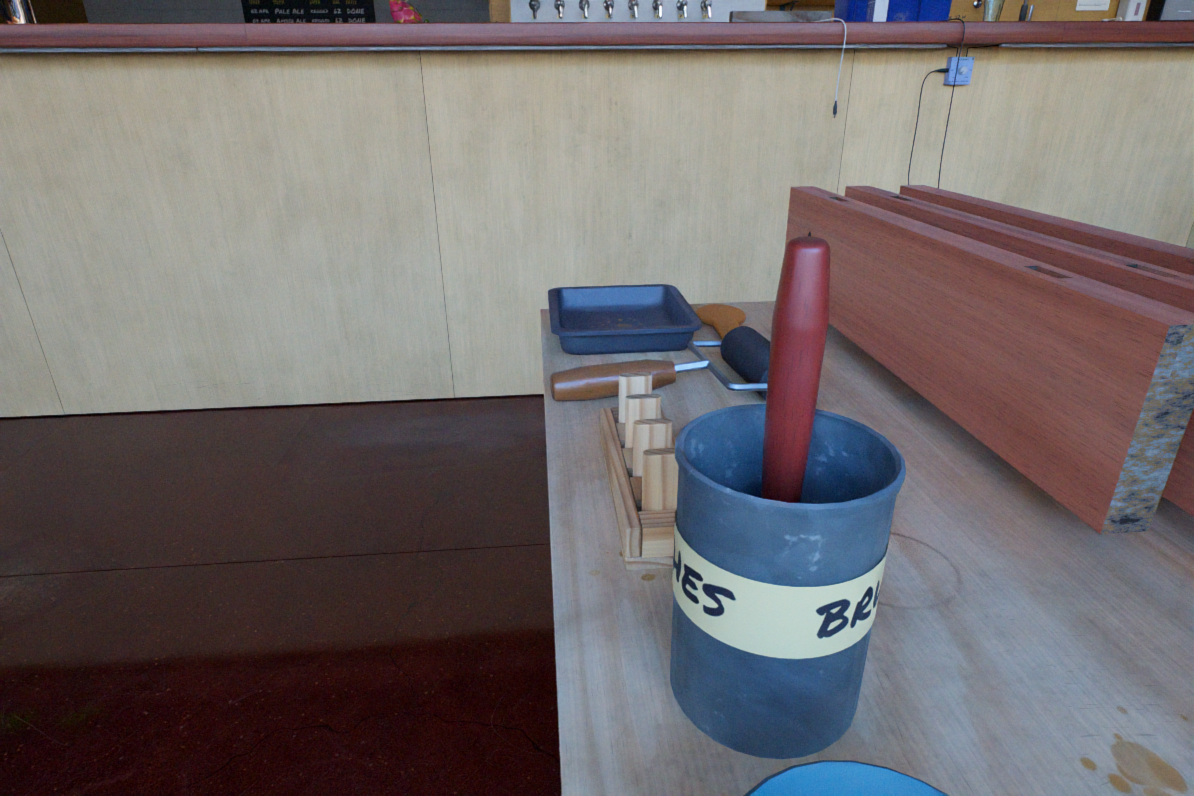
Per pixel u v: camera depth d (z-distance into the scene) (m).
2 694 1.199
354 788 1.031
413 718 1.145
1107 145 2.187
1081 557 0.372
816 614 0.233
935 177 2.180
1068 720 0.277
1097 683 0.294
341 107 1.954
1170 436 0.336
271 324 2.180
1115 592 0.346
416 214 2.087
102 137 1.932
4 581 1.478
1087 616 0.331
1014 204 2.237
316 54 1.897
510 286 2.199
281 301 2.155
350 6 8.296
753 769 0.258
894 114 2.093
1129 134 2.179
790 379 0.243
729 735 0.263
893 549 0.380
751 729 0.257
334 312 2.183
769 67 2.011
